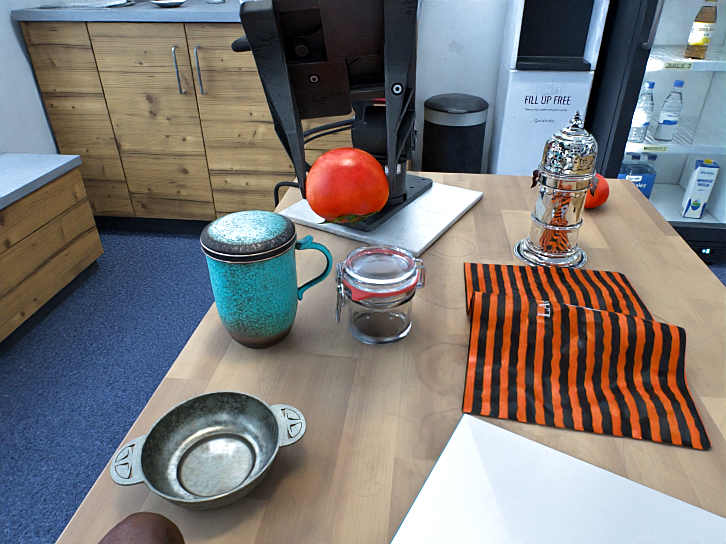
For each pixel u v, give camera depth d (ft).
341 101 1.275
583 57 6.766
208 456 1.257
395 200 2.422
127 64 6.341
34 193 5.468
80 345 5.473
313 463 1.251
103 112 6.696
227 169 6.891
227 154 6.782
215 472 1.217
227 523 1.118
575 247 2.054
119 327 5.740
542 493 1.155
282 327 1.575
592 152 1.843
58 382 4.990
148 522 0.934
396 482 1.203
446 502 1.137
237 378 1.509
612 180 2.852
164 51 6.208
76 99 6.651
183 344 5.476
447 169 7.468
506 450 1.257
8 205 5.135
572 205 1.936
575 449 1.281
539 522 1.095
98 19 6.033
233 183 6.985
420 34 7.566
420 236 2.218
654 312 1.779
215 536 1.093
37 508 3.833
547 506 1.127
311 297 1.872
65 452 4.272
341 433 1.330
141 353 5.354
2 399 4.799
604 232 2.306
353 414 1.386
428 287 1.925
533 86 6.607
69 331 5.684
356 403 1.420
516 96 6.694
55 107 6.741
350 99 1.271
